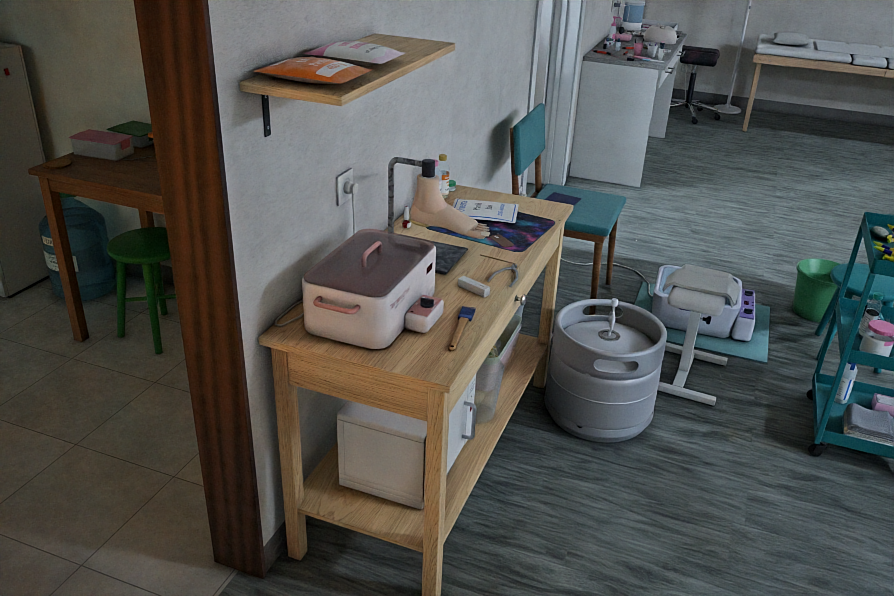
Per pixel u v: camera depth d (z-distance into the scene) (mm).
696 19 6798
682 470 2679
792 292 3879
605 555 2330
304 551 2276
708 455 2755
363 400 1910
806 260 3702
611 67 4833
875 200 5068
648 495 2564
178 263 1788
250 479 2030
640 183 5164
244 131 1692
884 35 6355
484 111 3237
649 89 4810
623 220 4598
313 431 2324
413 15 2387
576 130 5083
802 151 5930
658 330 2842
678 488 2600
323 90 1603
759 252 4281
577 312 2949
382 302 1815
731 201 4944
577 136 5098
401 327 1937
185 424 2784
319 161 2027
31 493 2455
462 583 2217
